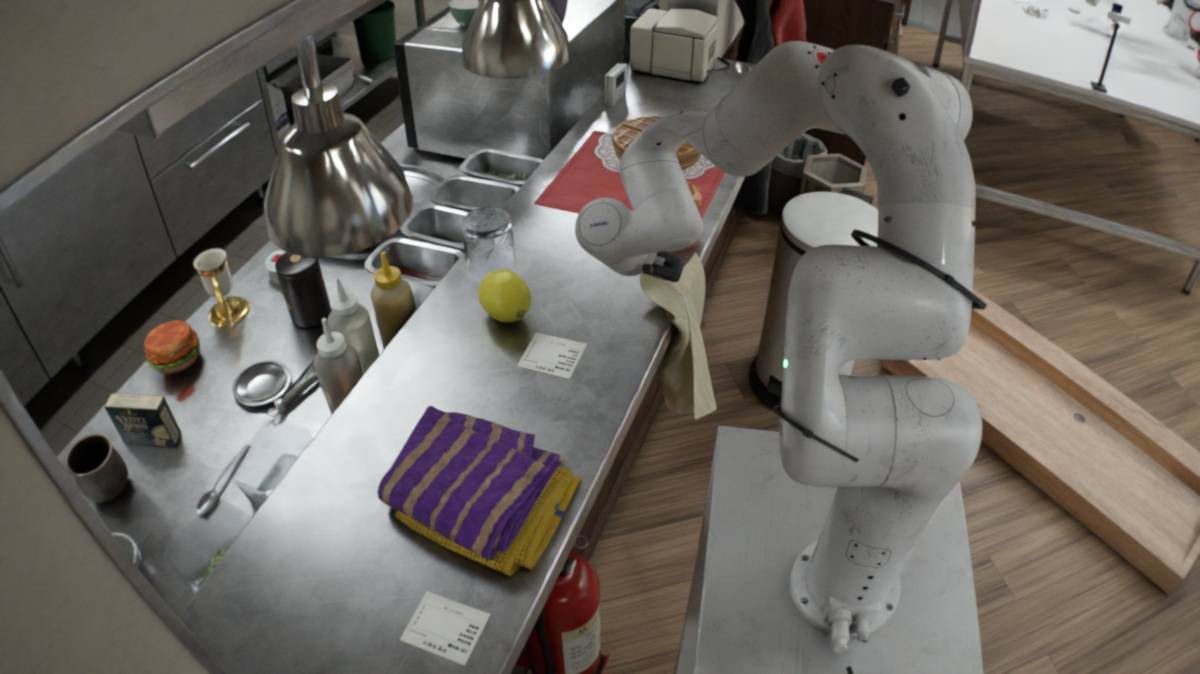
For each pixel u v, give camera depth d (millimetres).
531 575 878
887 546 688
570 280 1279
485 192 1607
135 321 2693
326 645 799
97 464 1124
